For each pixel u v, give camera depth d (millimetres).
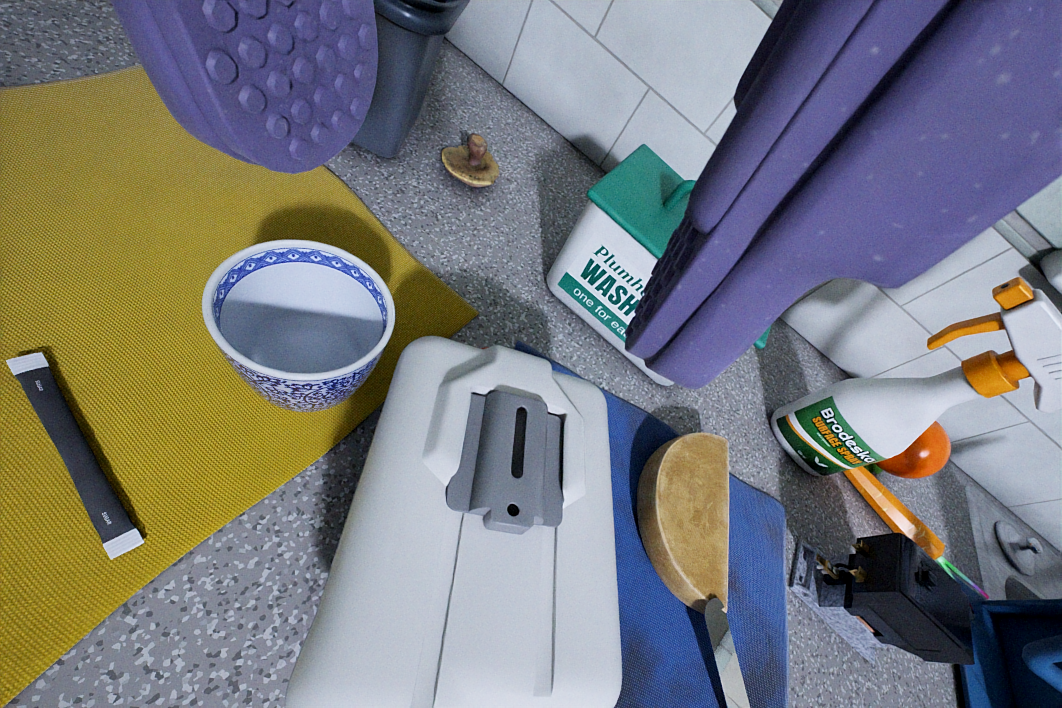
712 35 402
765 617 344
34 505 193
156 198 277
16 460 197
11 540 186
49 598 183
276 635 211
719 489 341
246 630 207
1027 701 413
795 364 535
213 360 250
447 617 157
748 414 450
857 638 362
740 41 397
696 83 433
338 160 357
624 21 423
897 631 331
